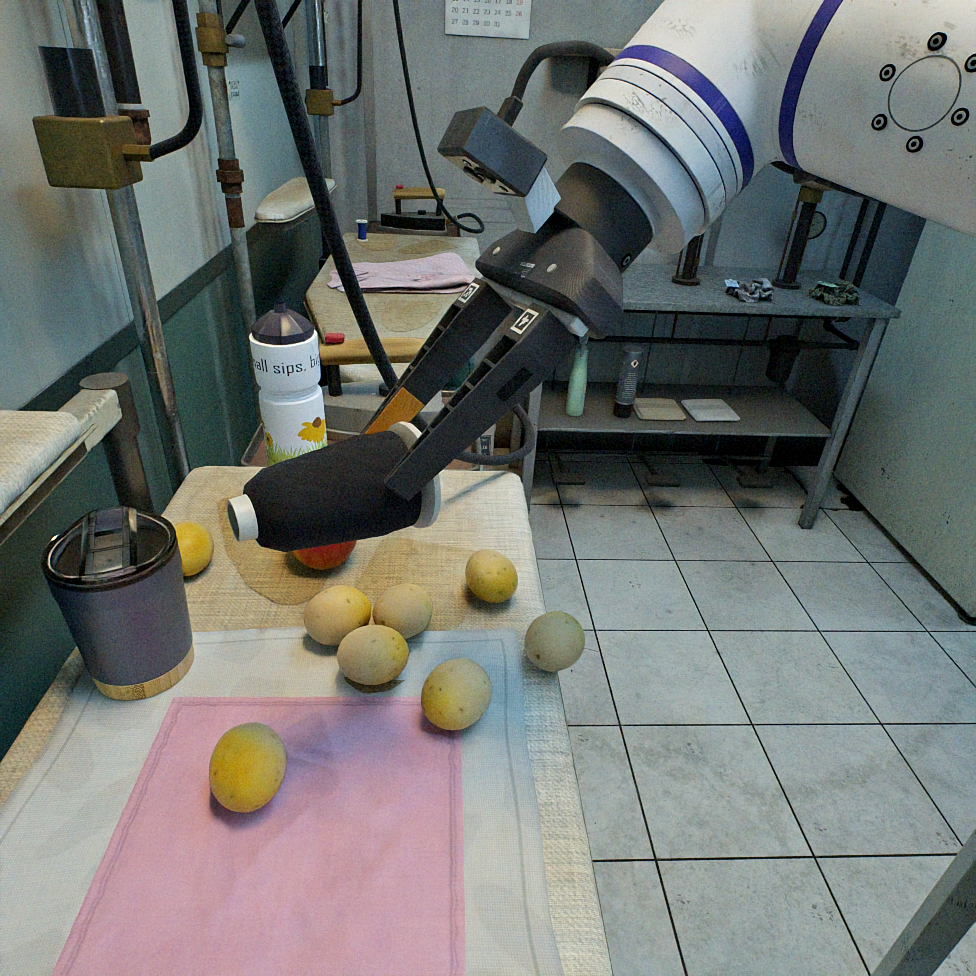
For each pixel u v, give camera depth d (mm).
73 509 795
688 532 2372
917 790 1527
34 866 398
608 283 333
